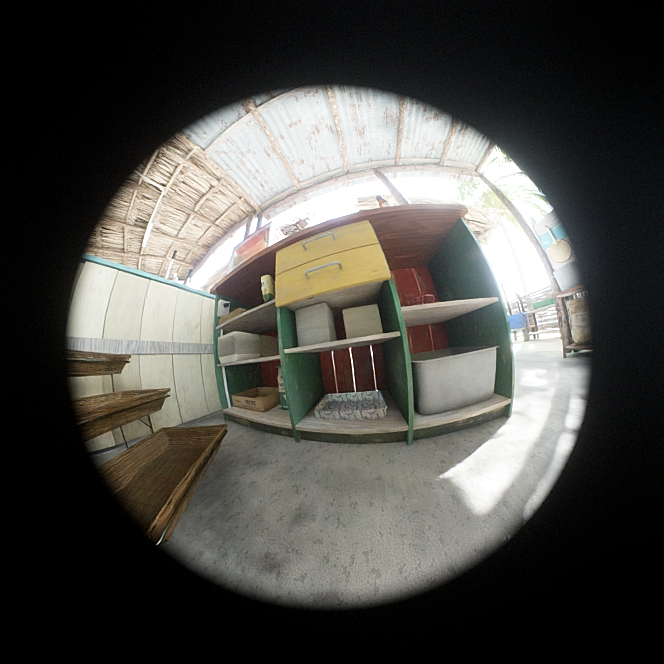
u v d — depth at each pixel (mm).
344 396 666
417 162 513
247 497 178
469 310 378
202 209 785
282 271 464
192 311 639
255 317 628
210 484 183
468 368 303
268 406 627
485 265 252
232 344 578
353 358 805
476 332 387
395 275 731
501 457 115
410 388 337
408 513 120
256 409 608
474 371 294
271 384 992
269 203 1078
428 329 668
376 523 118
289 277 451
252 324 731
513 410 211
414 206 288
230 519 108
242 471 266
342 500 187
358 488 215
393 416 415
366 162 650
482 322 343
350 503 176
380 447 356
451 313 423
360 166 704
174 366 498
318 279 414
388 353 591
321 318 499
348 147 489
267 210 1106
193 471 120
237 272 549
